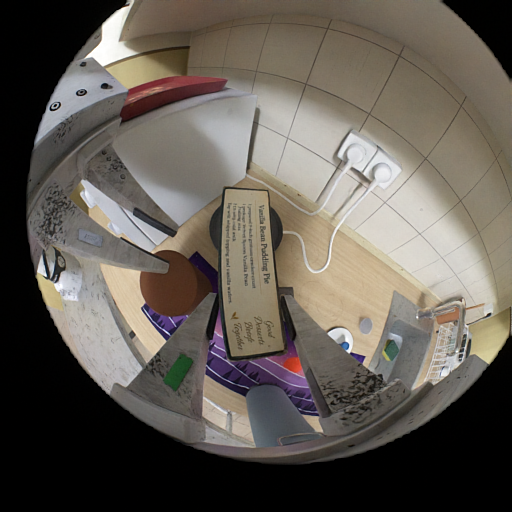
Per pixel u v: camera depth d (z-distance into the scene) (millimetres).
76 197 166
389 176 231
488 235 123
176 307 129
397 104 179
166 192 216
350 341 232
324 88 238
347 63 178
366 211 361
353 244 426
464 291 220
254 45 220
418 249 313
